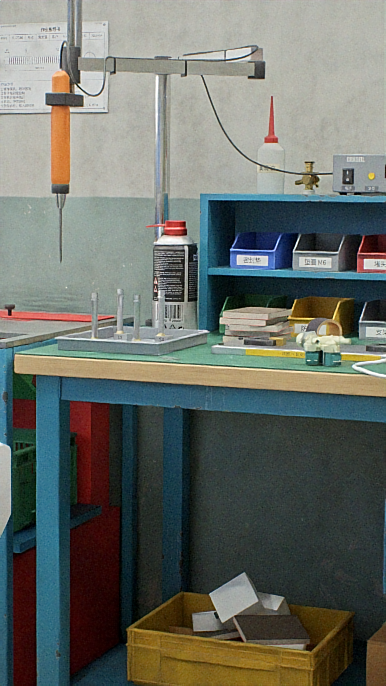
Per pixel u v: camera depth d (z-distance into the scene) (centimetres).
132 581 345.3
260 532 337.7
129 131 340.0
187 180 335.9
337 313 307.2
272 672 286.2
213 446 339.9
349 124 320.7
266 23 325.4
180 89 334.4
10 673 290.2
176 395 267.0
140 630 295.2
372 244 312.6
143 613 350.7
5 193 353.4
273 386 256.2
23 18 347.1
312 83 322.9
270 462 335.1
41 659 282.2
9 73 349.5
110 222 344.0
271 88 326.4
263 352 272.2
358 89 319.2
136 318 278.7
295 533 334.5
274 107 326.6
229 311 296.5
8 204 353.4
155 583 348.8
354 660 314.8
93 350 276.7
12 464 286.8
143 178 339.8
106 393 272.1
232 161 331.5
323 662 291.0
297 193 326.6
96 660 334.7
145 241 341.2
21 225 352.7
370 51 317.5
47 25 344.6
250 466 337.0
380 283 318.1
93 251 346.3
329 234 320.4
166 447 337.3
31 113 348.8
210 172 333.6
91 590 331.6
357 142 320.5
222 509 340.6
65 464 279.2
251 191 330.5
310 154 324.6
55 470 277.1
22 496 303.0
